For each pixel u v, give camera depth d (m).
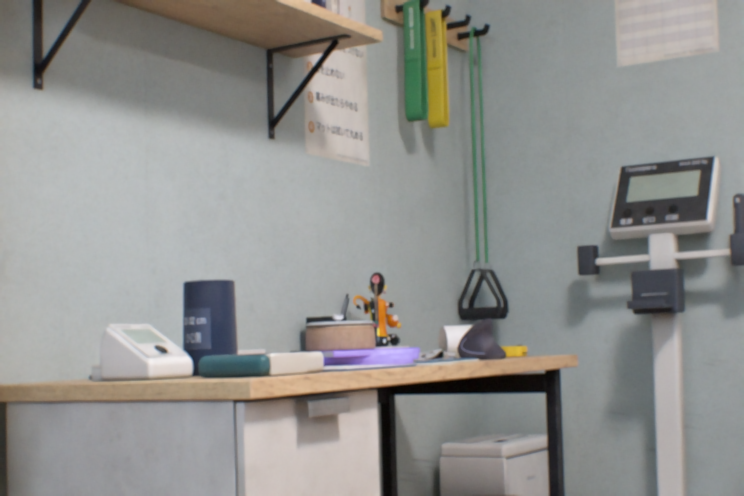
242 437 1.773
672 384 3.218
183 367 1.982
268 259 2.742
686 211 3.215
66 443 1.954
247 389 1.756
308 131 2.910
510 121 3.638
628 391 3.420
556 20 3.571
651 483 3.377
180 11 2.431
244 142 2.686
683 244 3.352
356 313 3.058
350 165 3.070
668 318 3.231
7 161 2.087
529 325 3.584
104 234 2.287
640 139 3.426
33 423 1.995
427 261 3.400
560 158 3.550
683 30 3.370
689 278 3.340
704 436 3.304
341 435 1.997
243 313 2.651
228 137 2.636
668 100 3.387
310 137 2.916
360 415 2.052
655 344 3.247
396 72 3.302
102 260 2.278
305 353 1.955
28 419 2.001
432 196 3.447
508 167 3.636
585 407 3.485
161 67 2.454
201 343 2.088
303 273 2.861
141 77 2.400
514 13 3.642
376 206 3.172
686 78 3.362
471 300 3.603
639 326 3.410
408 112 3.237
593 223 3.491
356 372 2.005
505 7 3.658
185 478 1.823
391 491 3.057
